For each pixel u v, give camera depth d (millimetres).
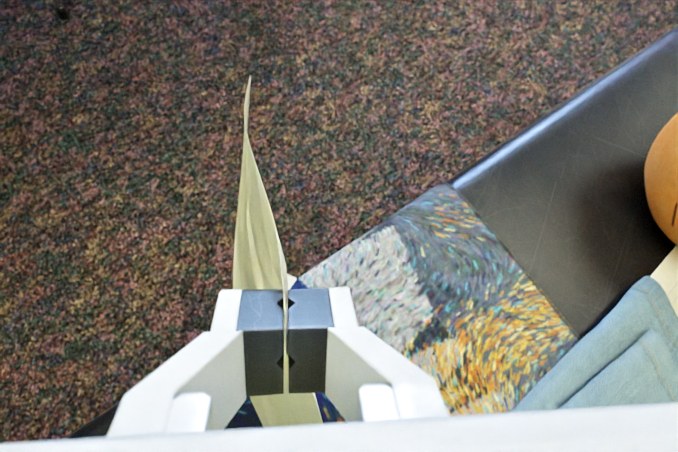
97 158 1218
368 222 1253
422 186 1312
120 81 1304
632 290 430
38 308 1075
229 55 1380
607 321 415
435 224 444
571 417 63
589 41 1584
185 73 1340
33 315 1069
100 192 1188
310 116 1343
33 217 1145
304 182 1270
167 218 1187
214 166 1252
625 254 457
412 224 443
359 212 1260
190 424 67
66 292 1095
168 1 1419
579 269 445
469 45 1511
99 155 1222
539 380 402
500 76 1483
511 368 403
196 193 1220
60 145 1217
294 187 1261
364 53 1446
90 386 1034
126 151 1235
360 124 1356
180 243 1169
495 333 412
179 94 1314
